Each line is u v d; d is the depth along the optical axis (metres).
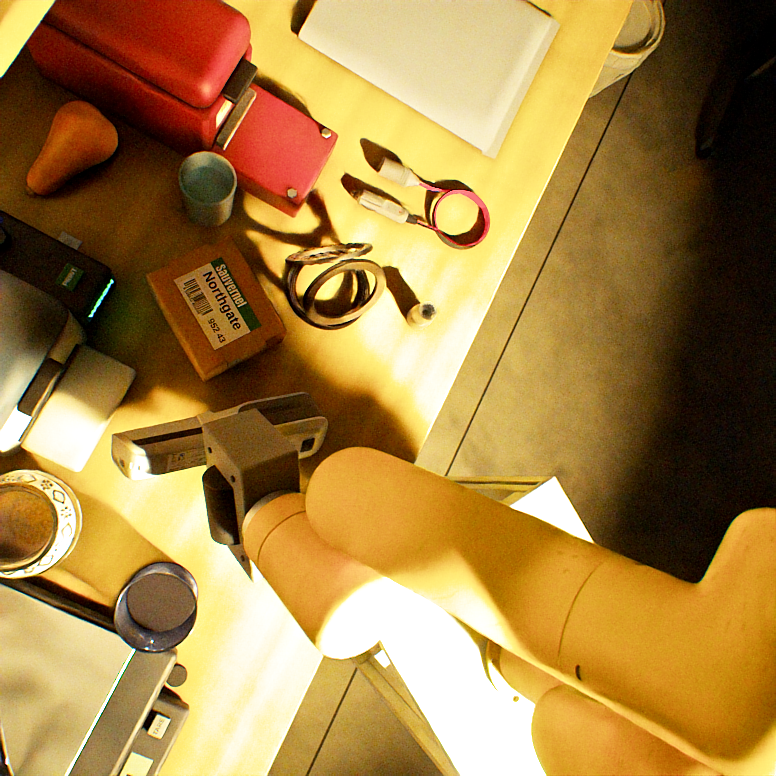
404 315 0.902
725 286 2.113
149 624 0.784
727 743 0.334
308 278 0.877
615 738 0.518
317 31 0.901
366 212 0.905
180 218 0.847
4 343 0.655
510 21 0.970
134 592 0.784
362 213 0.904
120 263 0.824
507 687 0.879
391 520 0.444
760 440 2.082
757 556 0.366
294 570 0.538
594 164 2.049
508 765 0.878
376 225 0.906
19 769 0.700
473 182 0.947
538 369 1.933
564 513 0.934
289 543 0.555
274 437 0.625
